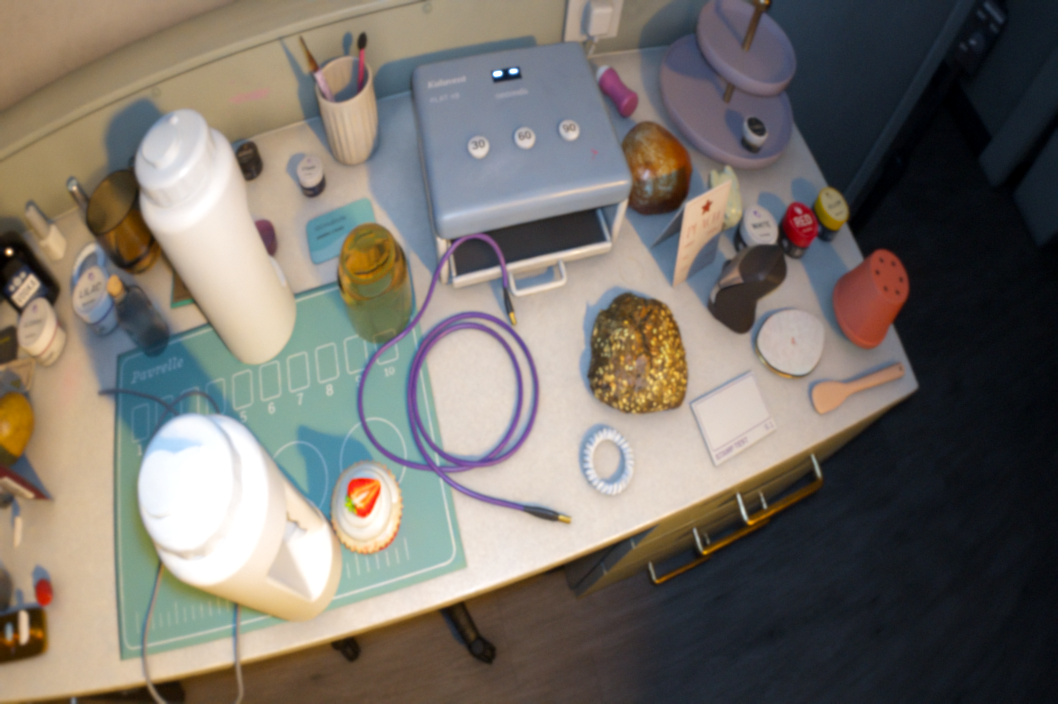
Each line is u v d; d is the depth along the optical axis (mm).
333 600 473
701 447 555
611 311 587
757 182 698
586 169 543
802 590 1244
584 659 1165
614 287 618
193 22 574
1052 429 1471
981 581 1260
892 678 1161
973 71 592
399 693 1108
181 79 560
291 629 460
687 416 567
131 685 427
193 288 433
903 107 1224
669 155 620
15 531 424
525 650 1164
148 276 581
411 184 651
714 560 1264
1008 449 1428
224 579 287
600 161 548
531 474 533
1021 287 1702
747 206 681
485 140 542
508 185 528
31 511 462
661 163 618
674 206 646
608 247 612
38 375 520
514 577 497
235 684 1072
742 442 556
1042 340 1616
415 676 1125
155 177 348
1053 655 1166
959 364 1532
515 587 1215
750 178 700
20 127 505
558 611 1201
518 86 580
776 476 674
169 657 434
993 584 1257
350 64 616
